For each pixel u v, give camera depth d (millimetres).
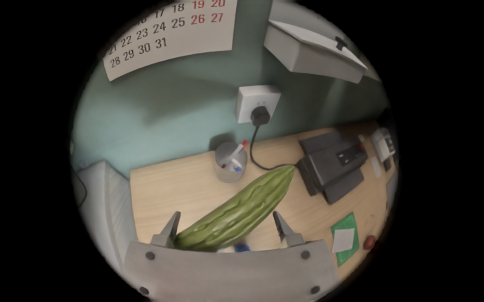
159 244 90
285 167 151
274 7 135
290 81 310
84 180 287
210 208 406
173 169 445
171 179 431
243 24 169
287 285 58
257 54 230
